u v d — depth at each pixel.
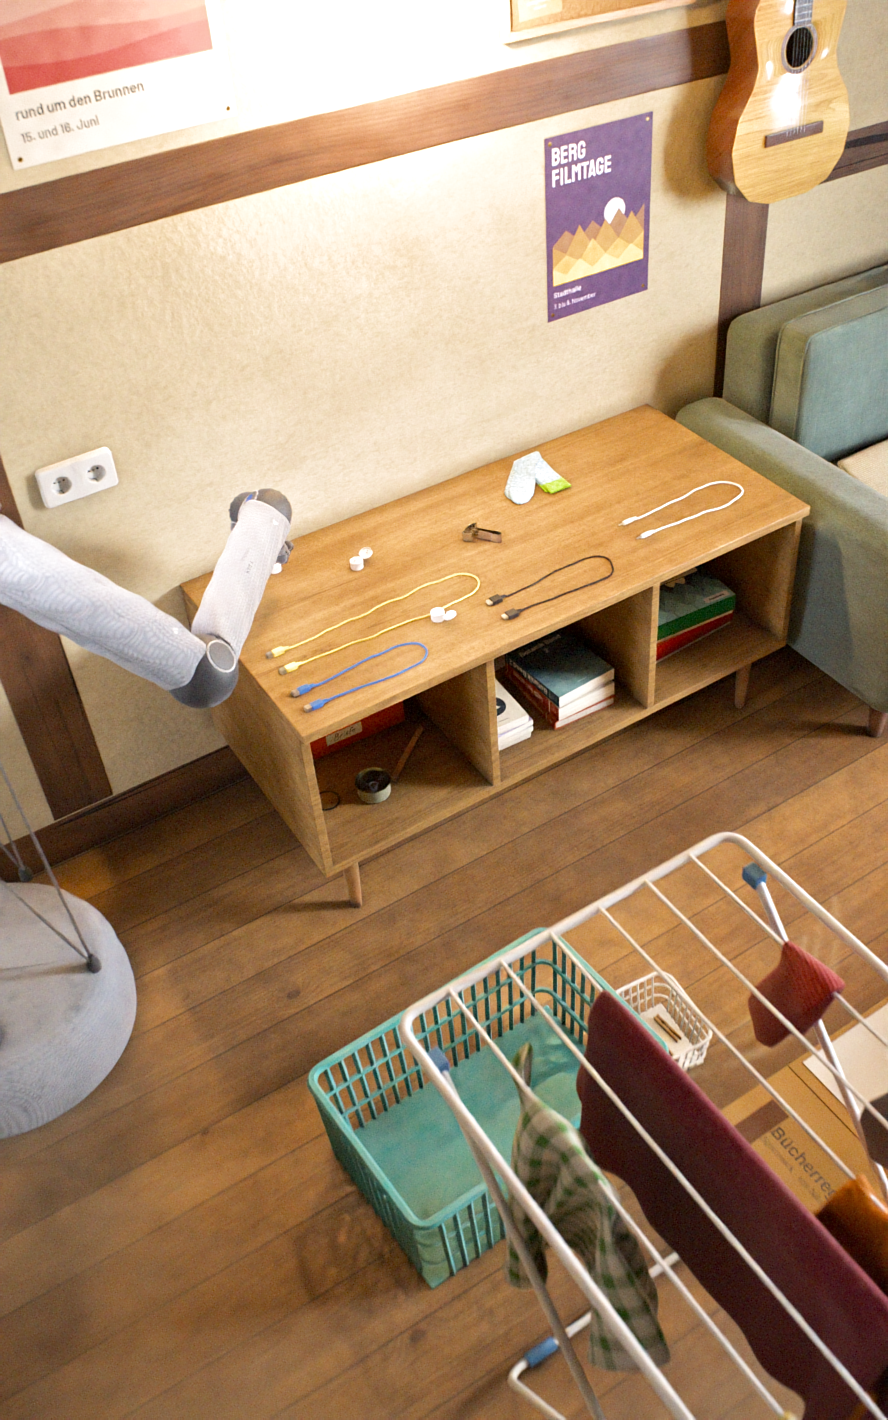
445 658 2.570
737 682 3.289
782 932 1.776
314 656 2.593
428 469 3.020
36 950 2.617
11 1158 2.466
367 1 2.327
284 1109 2.527
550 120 2.684
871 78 3.123
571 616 2.662
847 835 3.001
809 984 1.606
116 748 2.948
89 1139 2.492
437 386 2.903
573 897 2.899
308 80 2.348
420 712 3.051
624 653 3.013
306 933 2.854
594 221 2.892
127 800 3.049
